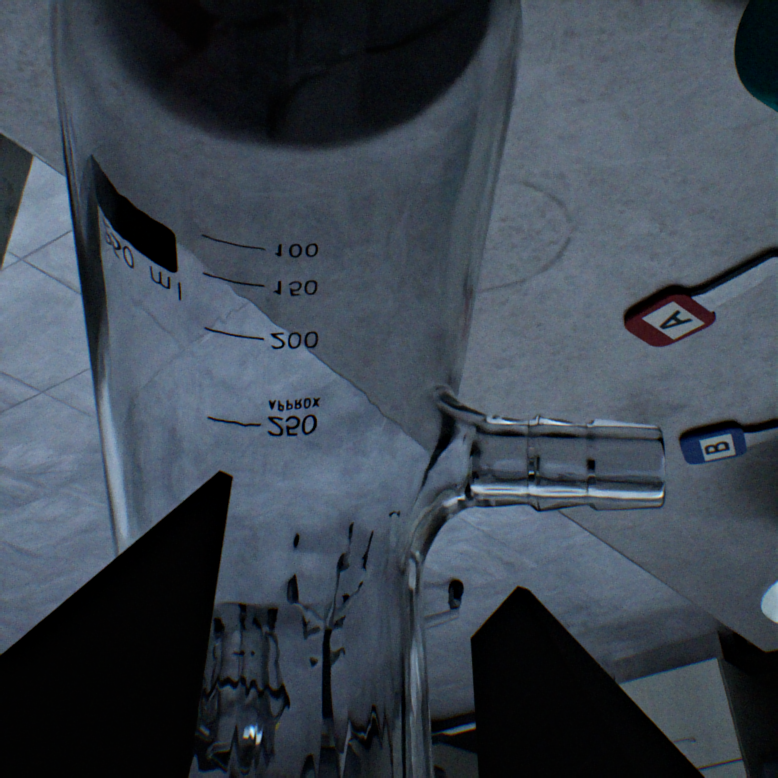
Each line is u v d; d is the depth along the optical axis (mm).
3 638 2890
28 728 56
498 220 251
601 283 275
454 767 3999
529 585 2922
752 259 272
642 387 318
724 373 316
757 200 254
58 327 1804
